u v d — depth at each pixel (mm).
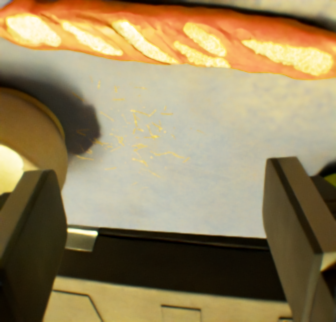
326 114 320
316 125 330
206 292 654
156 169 402
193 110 339
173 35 260
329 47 252
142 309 730
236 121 341
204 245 722
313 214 76
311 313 74
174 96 332
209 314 700
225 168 386
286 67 265
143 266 695
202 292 655
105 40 270
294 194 82
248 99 322
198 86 320
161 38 263
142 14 259
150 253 712
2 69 338
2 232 76
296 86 306
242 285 658
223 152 370
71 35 273
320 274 68
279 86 308
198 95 327
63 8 265
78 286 699
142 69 317
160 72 316
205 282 667
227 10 261
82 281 685
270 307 644
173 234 735
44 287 86
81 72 328
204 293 654
